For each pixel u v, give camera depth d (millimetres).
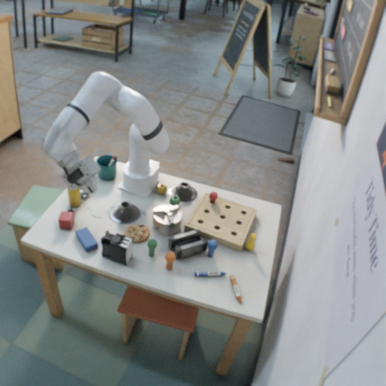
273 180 2459
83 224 1256
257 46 3590
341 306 578
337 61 1593
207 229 1258
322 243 929
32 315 1468
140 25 5429
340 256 699
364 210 629
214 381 1331
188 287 1094
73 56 4035
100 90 1043
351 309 521
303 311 872
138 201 1384
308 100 3686
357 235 626
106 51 3967
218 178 2409
